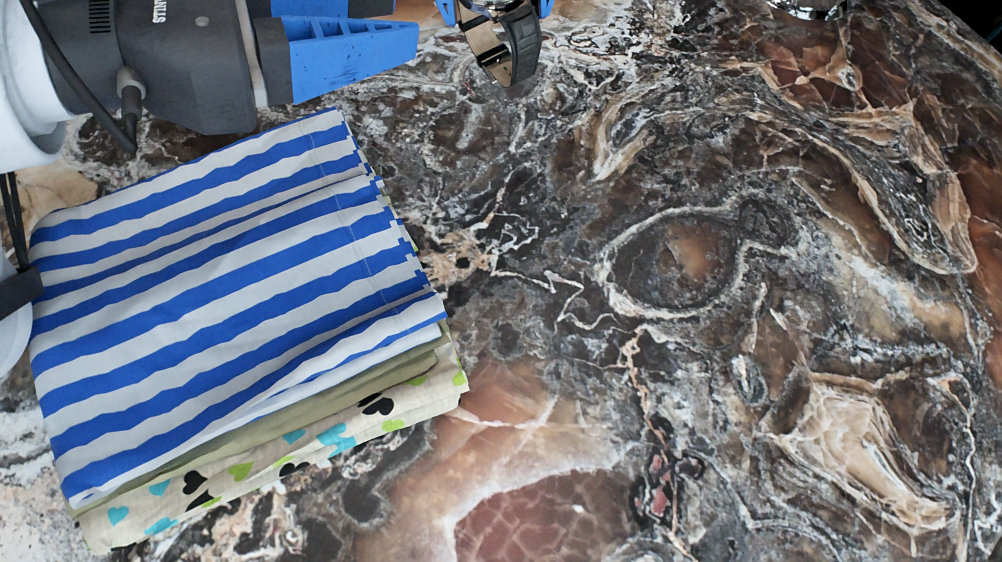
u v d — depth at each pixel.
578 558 0.333
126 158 0.469
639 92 0.534
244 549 0.325
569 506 0.347
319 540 0.331
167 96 0.195
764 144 0.509
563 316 0.412
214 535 0.328
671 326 0.412
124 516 0.311
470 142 0.492
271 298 0.371
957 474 0.362
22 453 0.341
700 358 0.401
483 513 0.343
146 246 0.387
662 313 0.417
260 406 0.336
